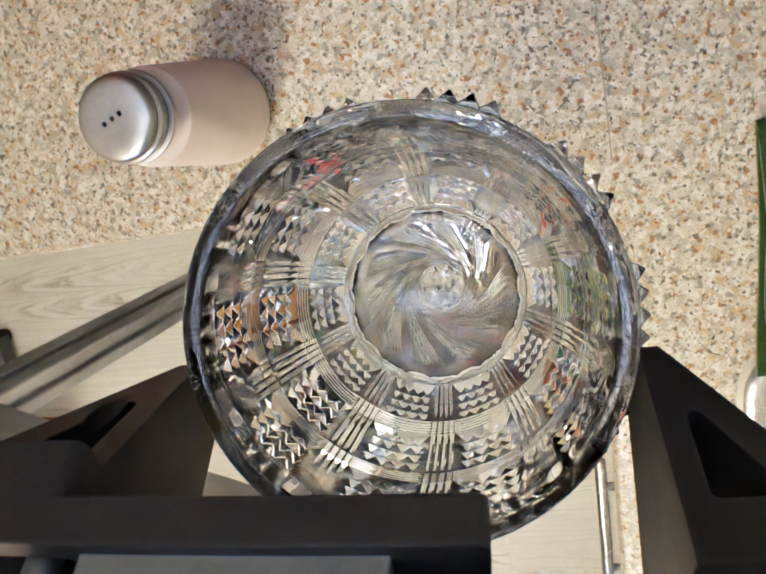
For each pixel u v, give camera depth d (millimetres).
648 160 349
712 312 363
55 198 431
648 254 362
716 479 124
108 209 425
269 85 382
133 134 289
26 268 1539
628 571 418
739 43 325
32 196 435
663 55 334
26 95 416
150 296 904
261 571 84
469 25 350
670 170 348
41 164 427
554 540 1437
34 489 92
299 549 83
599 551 1421
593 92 346
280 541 84
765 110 331
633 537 409
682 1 326
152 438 119
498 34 349
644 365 130
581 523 1412
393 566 86
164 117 293
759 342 355
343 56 368
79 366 743
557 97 351
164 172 410
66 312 1547
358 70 369
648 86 340
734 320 362
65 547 87
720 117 336
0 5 403
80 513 89
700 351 370
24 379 649
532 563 1463
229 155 364
